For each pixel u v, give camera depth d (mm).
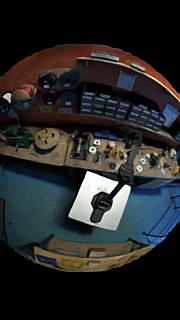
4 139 1211
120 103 743
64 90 834
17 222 1400
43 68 582
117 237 1370
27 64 460
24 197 1665
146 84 575
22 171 1893
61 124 1367
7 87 698
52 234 1372
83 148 1129
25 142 1150
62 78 629
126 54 301
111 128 1286
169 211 1467
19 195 1670
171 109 663
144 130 1160
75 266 527
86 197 888
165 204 1583
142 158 1072
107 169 1044
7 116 1232
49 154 1189
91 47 326
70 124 1346
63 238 1367
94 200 869
